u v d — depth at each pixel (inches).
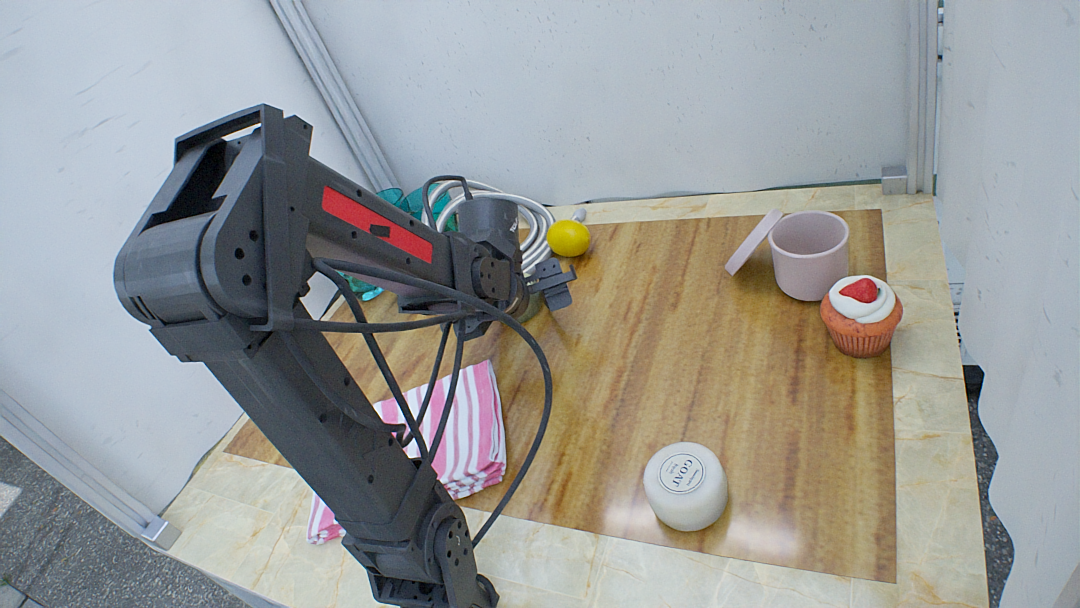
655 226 33.59
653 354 26.21
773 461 20.43
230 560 24.89
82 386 25.50
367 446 14.95
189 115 30.34
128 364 27.63
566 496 22.14
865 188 30.15
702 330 26.34
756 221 30.97
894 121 28.19
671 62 30.33
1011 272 14.97
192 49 30.46
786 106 29.61
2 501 89.86
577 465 23.05
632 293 29.82
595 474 22.47
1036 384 12.89
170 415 29.53
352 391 14.65
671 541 19.47
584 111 34.11
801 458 20.15
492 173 39.54
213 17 31.47
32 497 87.85
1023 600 11.79
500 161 38.72
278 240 11.83
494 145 37.99
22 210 23.42
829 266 23.71
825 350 23.27
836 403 21.30
